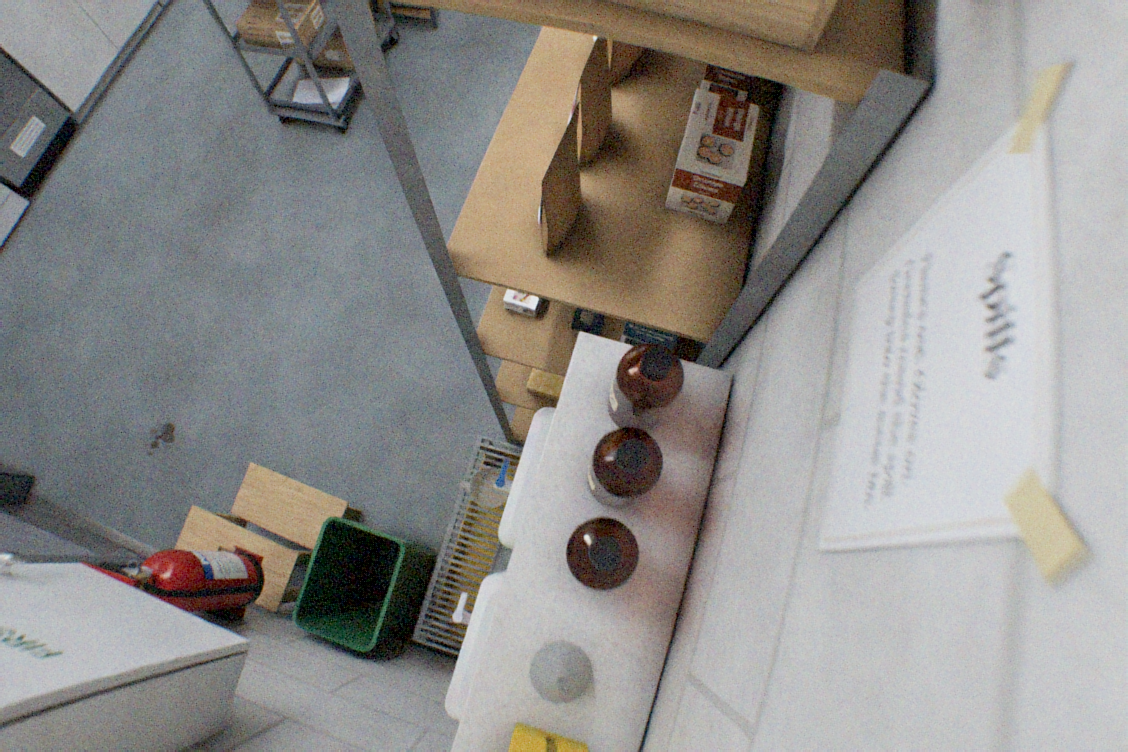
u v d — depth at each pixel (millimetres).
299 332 2385
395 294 2435
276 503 1937
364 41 467
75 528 2085
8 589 665
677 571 722
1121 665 140
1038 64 243
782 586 411
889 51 396
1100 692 143
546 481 757
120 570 1079
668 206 918
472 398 2301
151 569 1111
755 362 704
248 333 2385
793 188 724
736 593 513
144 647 654
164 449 2231
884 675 246
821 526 376
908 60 408
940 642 215
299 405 2291
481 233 911
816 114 682
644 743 656
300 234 2527
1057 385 191
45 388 2309
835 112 595
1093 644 149
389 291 2439
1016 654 174
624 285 884
